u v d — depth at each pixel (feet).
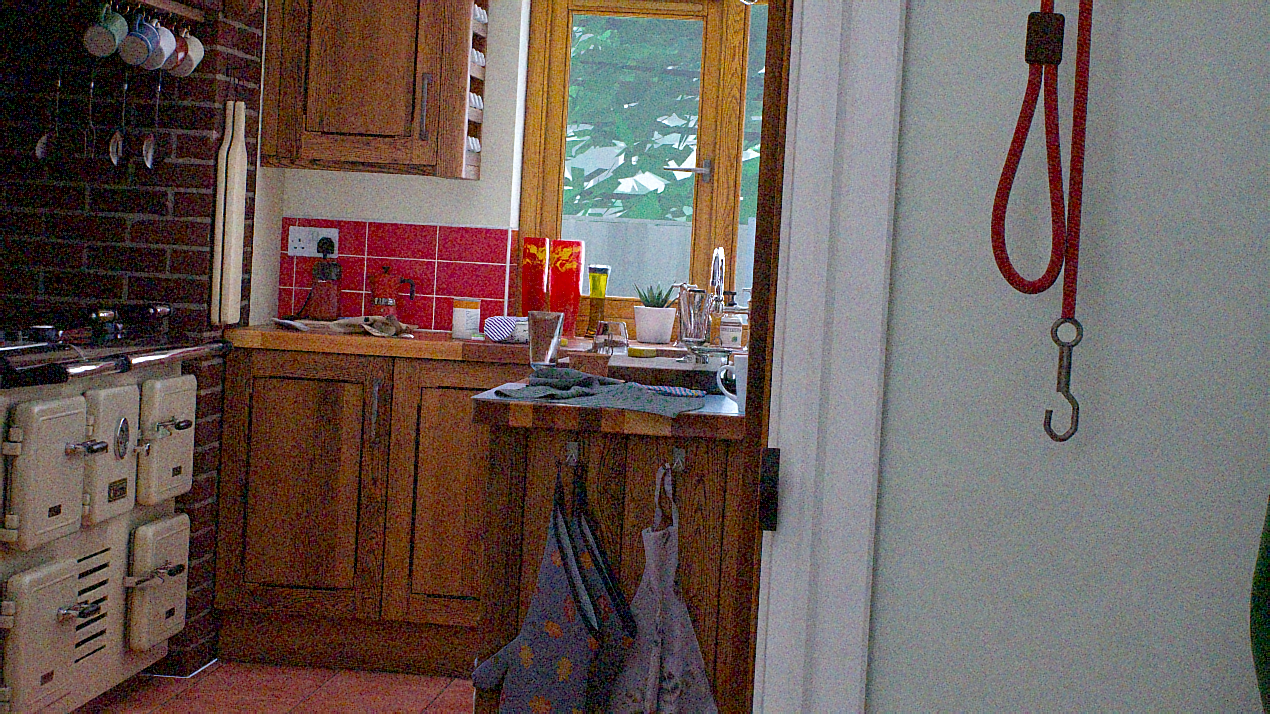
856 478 6.064
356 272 26.127
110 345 20.871
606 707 16.194
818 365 6.059
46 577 19.054
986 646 6.114
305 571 24.179
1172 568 6.073
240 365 24.126
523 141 26.640
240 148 23.552
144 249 23.379
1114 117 6.045
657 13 26.492
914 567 6.120
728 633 16.288
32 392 19.110
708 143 26.493
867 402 6.056
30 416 18.552
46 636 19.138
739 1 26.366
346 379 24.053
